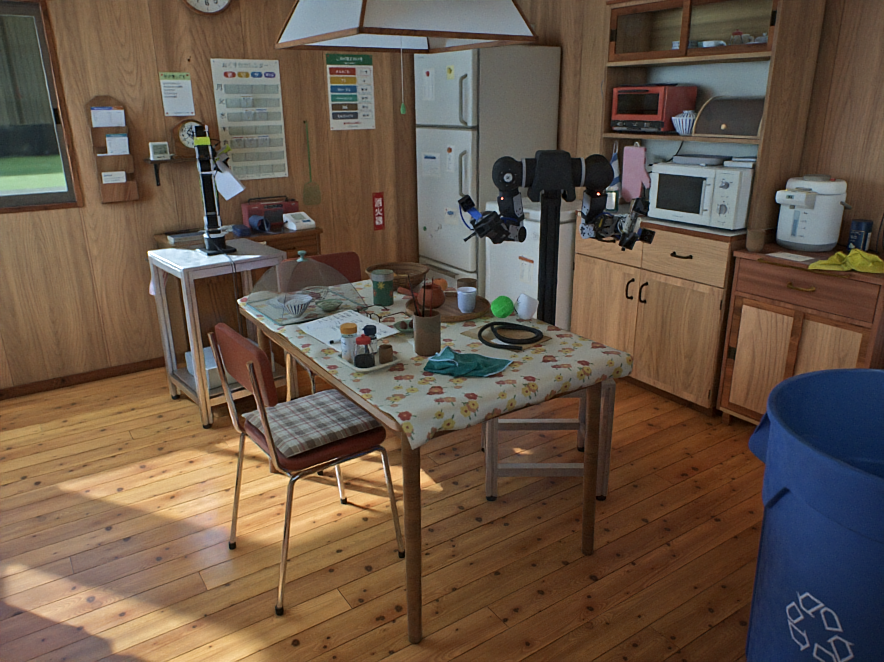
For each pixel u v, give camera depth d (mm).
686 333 3074
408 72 4155
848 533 1241
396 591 2030
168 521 2384
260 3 3569
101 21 3195
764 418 1614
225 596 2018
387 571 2117
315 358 1945
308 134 3905
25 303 3330
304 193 3987
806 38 2725
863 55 2666
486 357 1931
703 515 2381
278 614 1941
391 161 4253
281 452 1909
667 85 3232
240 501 2498
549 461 2749
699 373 3056
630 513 2398
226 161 3365
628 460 2749
